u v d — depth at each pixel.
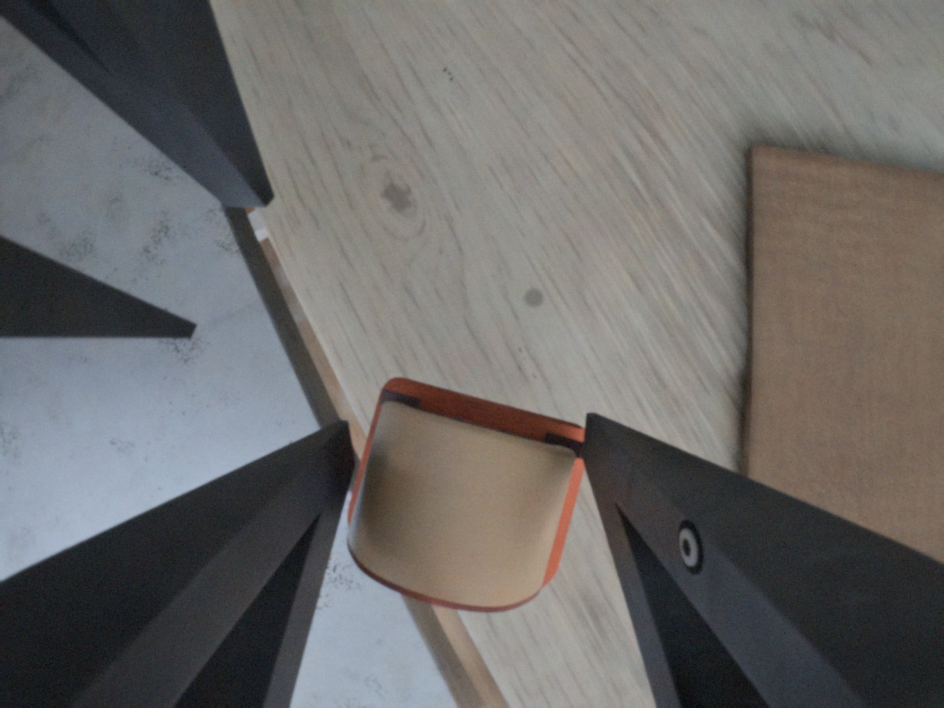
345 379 0.164
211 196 0.296
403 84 0.177
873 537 0.054
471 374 0.163
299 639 0.080
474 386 0.162
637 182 0.169
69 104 0.309
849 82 0.171
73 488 0.277
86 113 0.307
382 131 0.174
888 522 0.147
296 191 0.173
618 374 0.161
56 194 0.301
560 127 0.172
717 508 0.064
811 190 0.161
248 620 0.076
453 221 0.169
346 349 0.165
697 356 0.161
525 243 0.168
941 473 0.148
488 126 0.173
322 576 0.090
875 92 0.171
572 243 0.167
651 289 0.164
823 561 0.051
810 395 0.153
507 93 0.175
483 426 0.116
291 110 0.177
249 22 0.183
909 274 0.156
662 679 0.073
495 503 0.082
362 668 0.260
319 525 0.089
